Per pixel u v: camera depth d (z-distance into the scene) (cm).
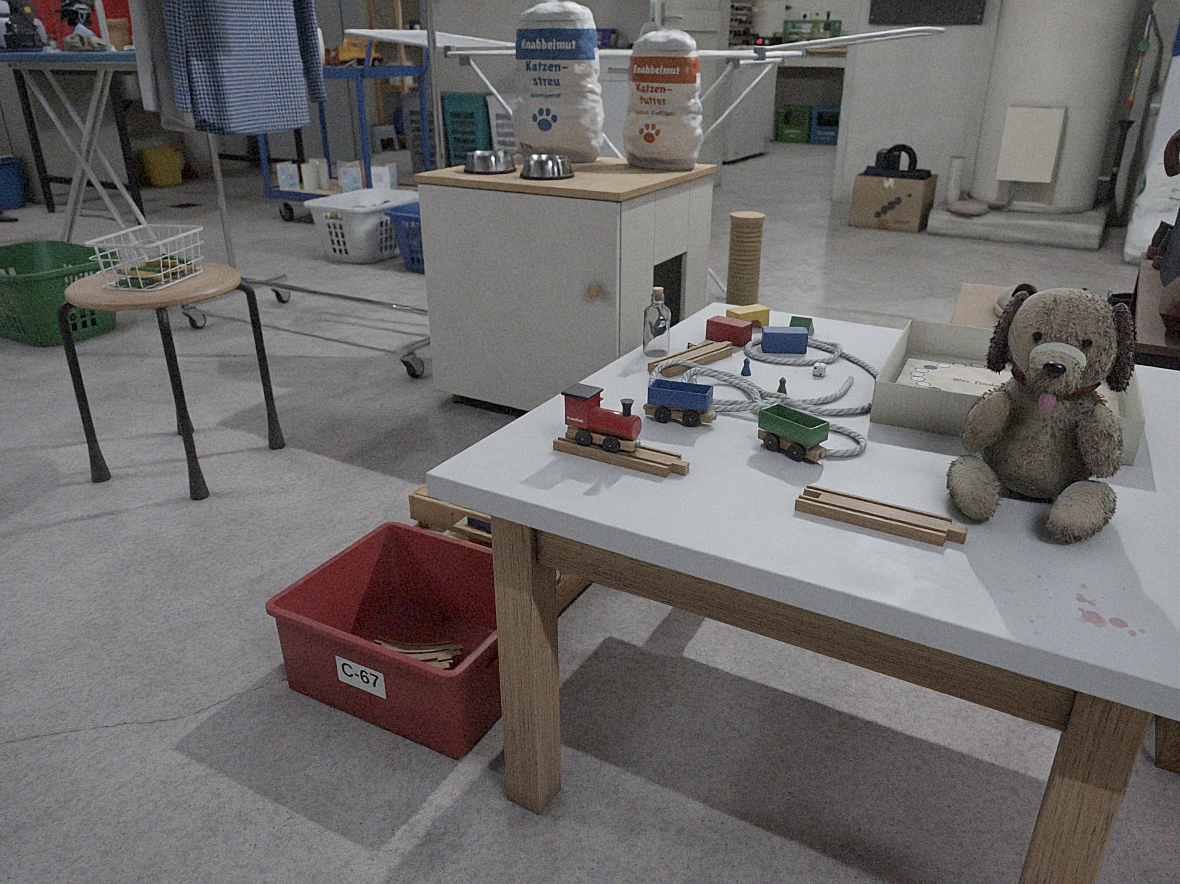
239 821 116.1
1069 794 77.4
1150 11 416.5
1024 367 84.4
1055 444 85.5
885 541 84.0
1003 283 371.8
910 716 134.1
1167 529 85.9
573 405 99.5
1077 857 79.2
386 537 155.4
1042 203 448.2
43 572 170.6
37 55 311.3
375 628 153.8
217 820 116.3
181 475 208.7
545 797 117.2
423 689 123.2
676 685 140.7
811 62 819.5
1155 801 118.8
